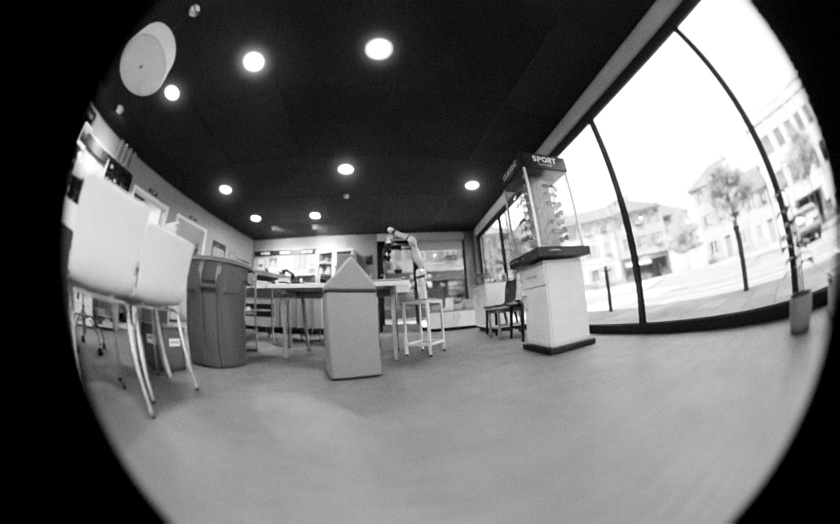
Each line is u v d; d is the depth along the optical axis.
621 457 0.359
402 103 2.256
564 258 2.056
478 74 1.947
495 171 3.793
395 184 3.943
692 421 0.329
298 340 3.681
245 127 1.944
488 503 0.333
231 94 1.426
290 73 1.527
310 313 3.518
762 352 0.319
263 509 0.193
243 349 1.457
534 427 0.670
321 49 1.398
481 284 4.422
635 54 1.244
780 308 0.373
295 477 0.359
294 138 2.414
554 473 0.396
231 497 0.172
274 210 4.127
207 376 0.901
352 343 1.522
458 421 0.808
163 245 0.567
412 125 2.620
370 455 0.550
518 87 2.105
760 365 0.272
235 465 0.297
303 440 0.569
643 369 0.889
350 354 1.494
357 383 1.362
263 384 1.074
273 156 2.618
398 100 2.205
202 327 1.132
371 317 1.643
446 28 1.426
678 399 0.483
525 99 2.273
